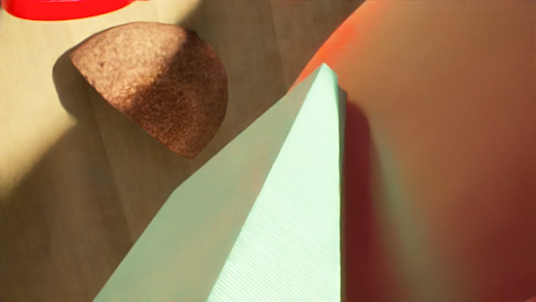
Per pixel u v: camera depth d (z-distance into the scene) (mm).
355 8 367
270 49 366
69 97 352
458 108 89
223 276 64
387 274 82
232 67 365
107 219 386
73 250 390
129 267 92
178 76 344
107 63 336
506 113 85
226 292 63
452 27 98
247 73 368
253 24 358
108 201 382
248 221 70
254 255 68
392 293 81
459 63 93
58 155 364
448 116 89
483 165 83
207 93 353
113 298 85
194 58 346
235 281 64
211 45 357
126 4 263
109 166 373
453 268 78
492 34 94
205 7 348
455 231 80
